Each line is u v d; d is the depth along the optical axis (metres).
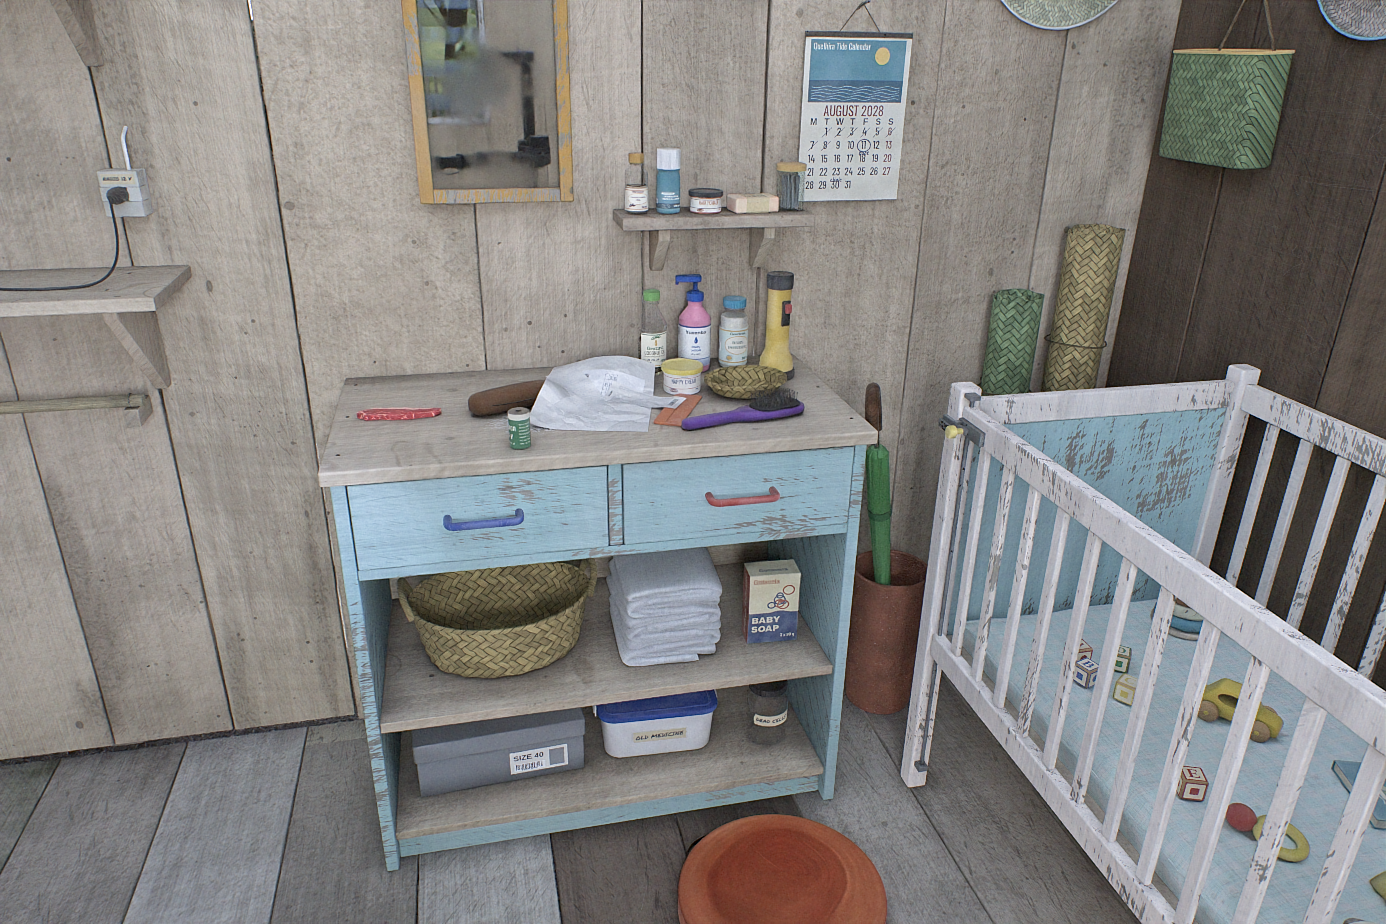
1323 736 1.579
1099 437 1.836
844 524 1.766
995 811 2.010
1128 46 2.012
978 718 2.288
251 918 1.735
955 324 2.175
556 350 1.986
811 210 1.994
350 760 2.118
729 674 1.870
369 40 1.686
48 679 2.009
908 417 2.243
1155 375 2.158
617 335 2.003
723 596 2.133
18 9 1.552
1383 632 1.607
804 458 1.686
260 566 2.019
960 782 2.087
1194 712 1.218
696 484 1.657
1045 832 1.958
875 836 1.941
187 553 1.971
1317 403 1.750
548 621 1.809
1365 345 1.647
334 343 1.876
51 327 1.747
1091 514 1.377
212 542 1.975
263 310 1.820
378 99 1.726
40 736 2.055
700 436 1.649
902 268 2.093
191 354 1.821
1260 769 1.496
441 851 1.886
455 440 1.614
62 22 1.500
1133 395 1.809
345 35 1.675
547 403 1.736
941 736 2.225
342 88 1.706
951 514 1.807
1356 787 0.990
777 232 1.996
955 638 1.822
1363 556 1.635
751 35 1.831
